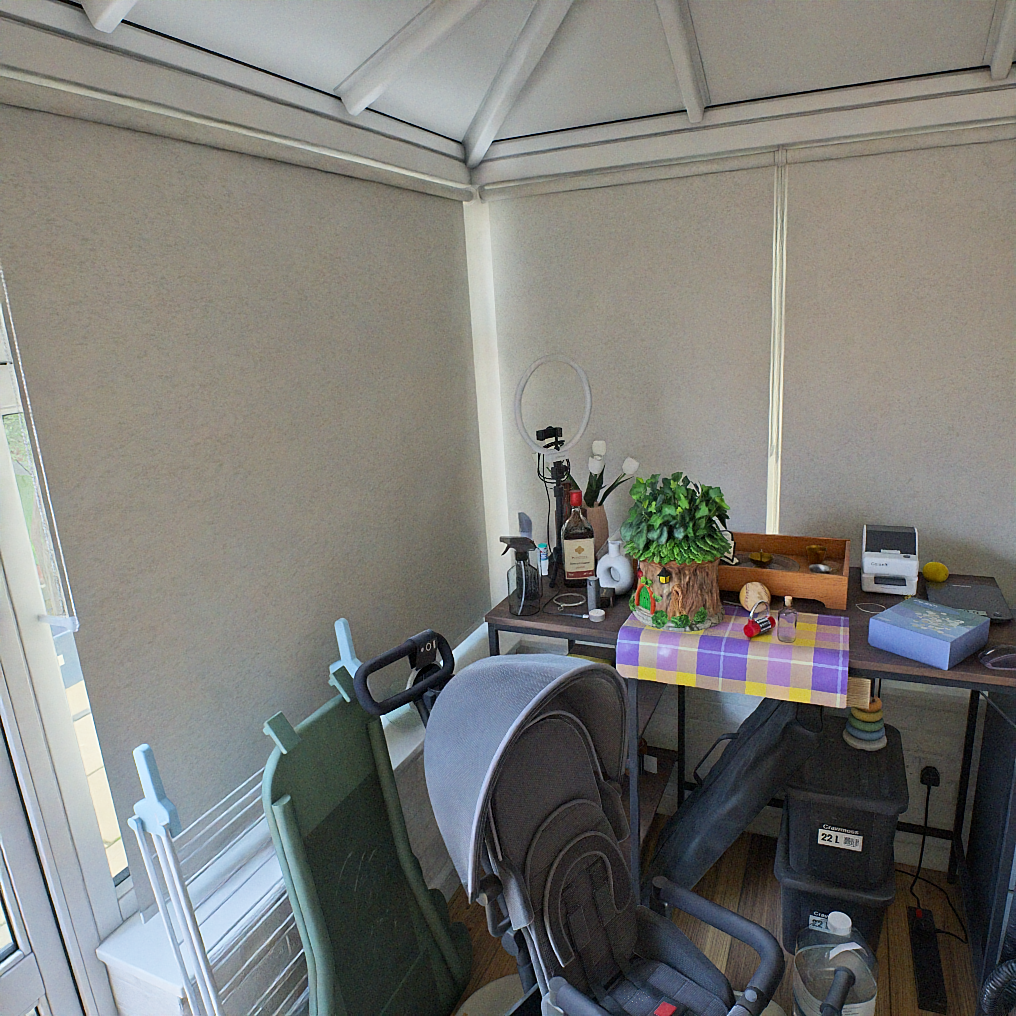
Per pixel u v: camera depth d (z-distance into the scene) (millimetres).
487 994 1846
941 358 1997
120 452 1304
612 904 1461
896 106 1872
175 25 1303
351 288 1884
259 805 1671
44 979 1297
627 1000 1397
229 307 1517
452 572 2456
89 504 1254
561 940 1352
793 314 2121
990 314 1924
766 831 2415
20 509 1210
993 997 1518
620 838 1514
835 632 1672
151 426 1360
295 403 1716
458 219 2370
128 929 1412
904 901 2109
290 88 1600
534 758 1413
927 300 1975
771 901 2149
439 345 2303
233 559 1565
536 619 1852
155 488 1376
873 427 2111
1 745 1215
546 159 2269
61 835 1301
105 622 1293
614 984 1438
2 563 1188
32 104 1095
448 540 2420
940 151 1877
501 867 1322
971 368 1974
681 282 2224
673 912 2135
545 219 2341
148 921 1430
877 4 1655
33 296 1145
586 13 1793
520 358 2497
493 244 2432
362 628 2006
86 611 1258
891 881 1841
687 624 1715
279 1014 1567
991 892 1819
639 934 1521
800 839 1857
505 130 2269
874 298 2026
